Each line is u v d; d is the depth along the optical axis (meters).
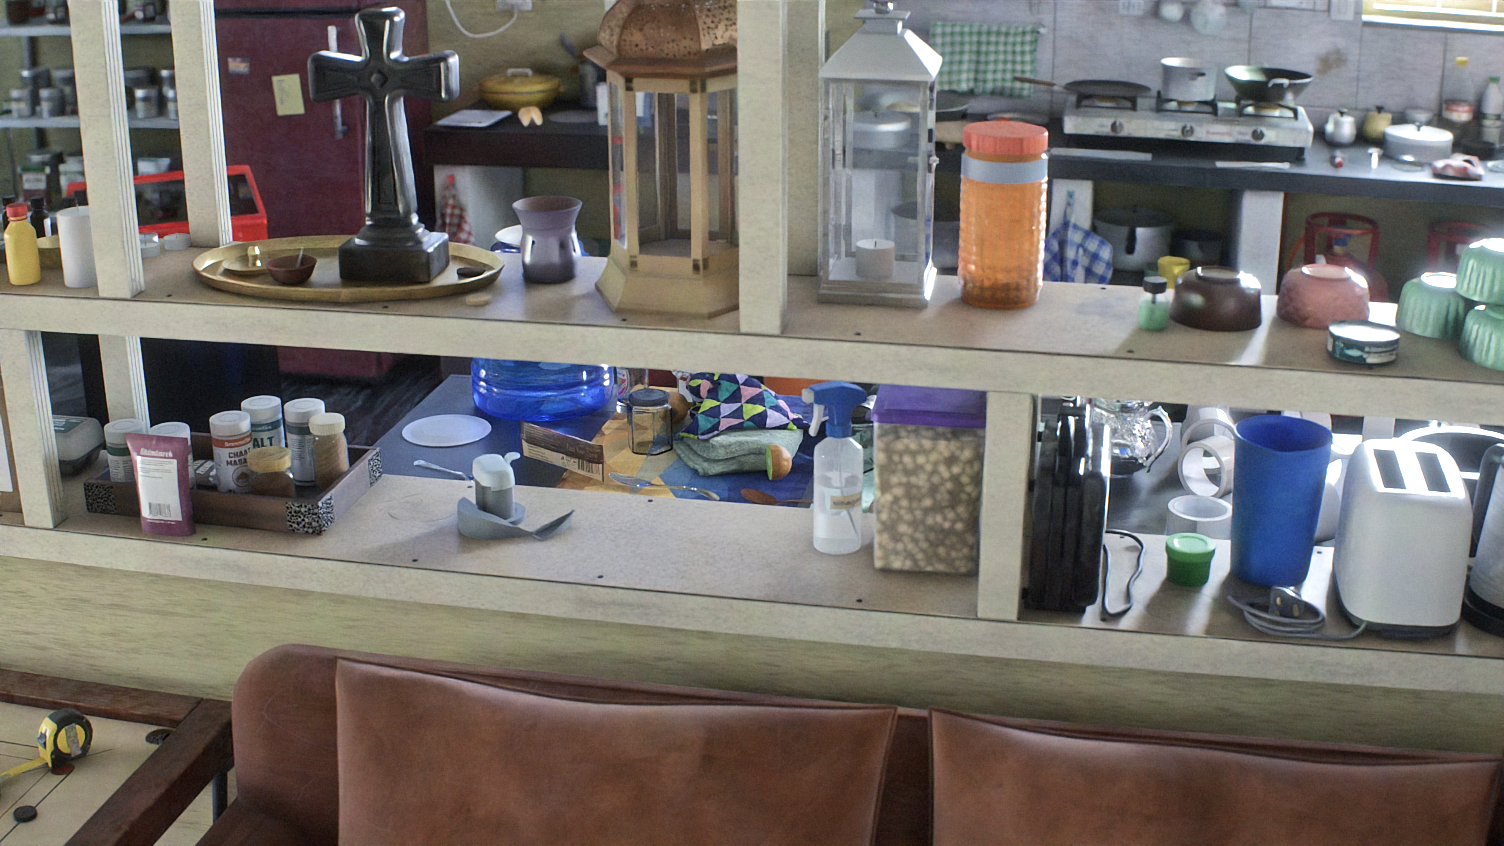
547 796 1.980
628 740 1.998
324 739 2.241
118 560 2.498
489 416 3.074
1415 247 5.458
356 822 2.048
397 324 2.272
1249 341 2.139
